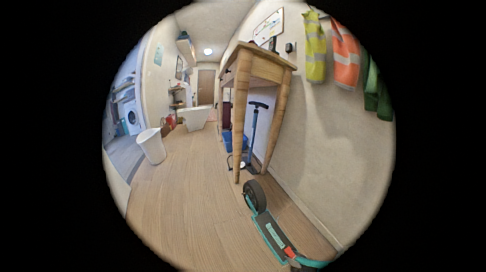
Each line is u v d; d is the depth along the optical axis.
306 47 0.183
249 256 0.159
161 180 0.431
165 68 0.762
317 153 0.341
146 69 0.319
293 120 0.461
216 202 0.441
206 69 3.066
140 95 0.402
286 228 0.302
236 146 0.431
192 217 0.303
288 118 0.493
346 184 0.182
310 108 0.346
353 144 0.172
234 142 0.419
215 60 2.858
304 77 0.322
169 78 1.046
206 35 0.996
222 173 0.675
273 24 0.274
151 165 0.503
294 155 0.483
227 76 0.476
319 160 0.330
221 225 0.311
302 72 0.320
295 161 0.478
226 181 0.610
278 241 0.198
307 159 0.398
